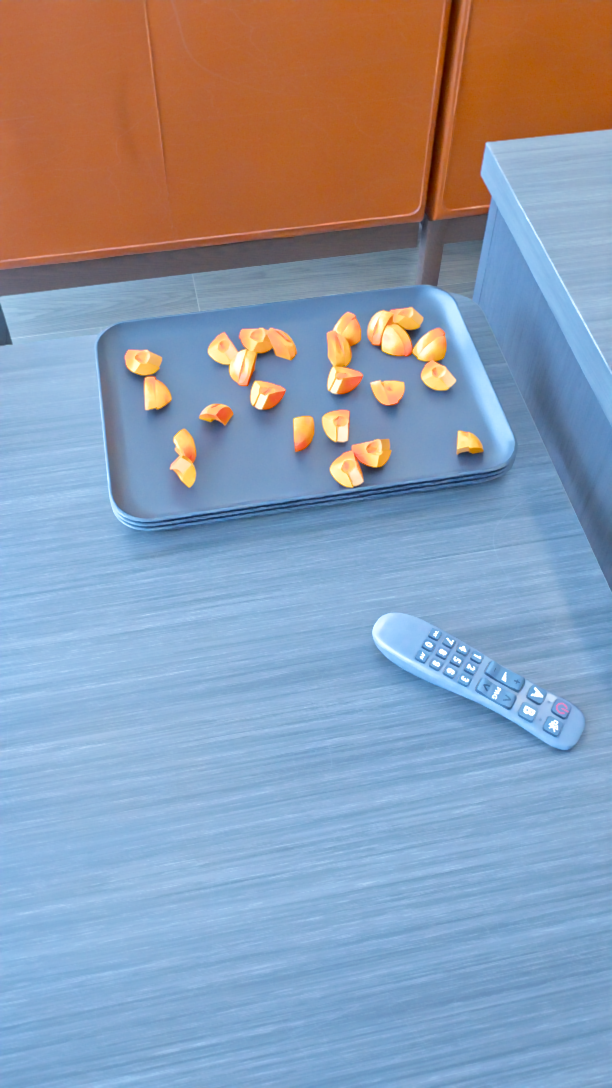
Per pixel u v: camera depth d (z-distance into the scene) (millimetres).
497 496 1019
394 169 1960
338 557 970
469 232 2157
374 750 849
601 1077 700
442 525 996
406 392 1081
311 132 1856
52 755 843
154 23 1637
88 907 768
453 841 802
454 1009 726
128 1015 722
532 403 1193
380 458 1007
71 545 976
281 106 1803
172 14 1630
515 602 941
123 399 1070
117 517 971
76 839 800
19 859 789
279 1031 716
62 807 816
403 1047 711
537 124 1942
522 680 861
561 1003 730
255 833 804
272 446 1031
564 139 1185
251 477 1006
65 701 874
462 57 1791
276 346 1103
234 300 2330
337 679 890
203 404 1067
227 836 802
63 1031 715
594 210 1100
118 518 970
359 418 1057
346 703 875
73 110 1731
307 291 2352
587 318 992
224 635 916
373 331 1118
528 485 1028
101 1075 698
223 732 857
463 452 1029
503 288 1230
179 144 1824
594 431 1031
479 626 925
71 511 1001
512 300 1206
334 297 1150
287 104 1802
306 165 1912
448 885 781
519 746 852
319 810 816
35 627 919
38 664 896
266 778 833
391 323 1125
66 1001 727
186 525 966
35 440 1059
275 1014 723
